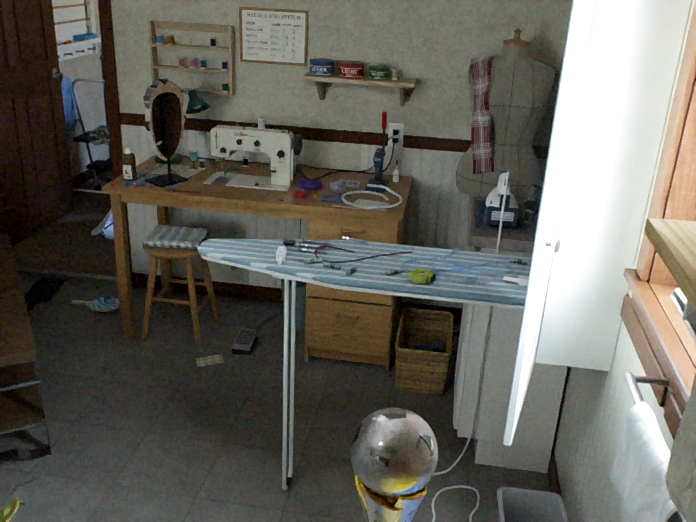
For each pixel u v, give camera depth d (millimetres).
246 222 3689
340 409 2954
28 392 2687
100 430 2757
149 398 2966
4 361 2395
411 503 876
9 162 4249
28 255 4265
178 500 2425
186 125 3527
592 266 1824
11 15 4108
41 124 4516
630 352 1757
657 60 1616
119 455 2626
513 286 2011
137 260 3878
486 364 2506
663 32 1592
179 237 3280
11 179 4286
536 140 3297
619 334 1878
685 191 1570
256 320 3637
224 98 3456
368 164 3468
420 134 3372
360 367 3263
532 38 3132
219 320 3620
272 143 3129
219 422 2836
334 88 3354
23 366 2850
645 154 1698
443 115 3321
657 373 1495
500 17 3120
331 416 2906
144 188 3087
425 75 3265
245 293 3836
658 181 1609
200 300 3817
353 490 2508
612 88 1654
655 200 1617
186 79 3450
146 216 3768
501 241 2318
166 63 3436
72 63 5278
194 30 3342
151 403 2935
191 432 2770
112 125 3583
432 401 3037
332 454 2685
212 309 3588
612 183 1736
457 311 3678
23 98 4303
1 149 4164
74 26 5231
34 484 2466
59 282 3921
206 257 2157
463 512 2432
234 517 2364
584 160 1726
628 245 1788
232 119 3490
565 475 2377
